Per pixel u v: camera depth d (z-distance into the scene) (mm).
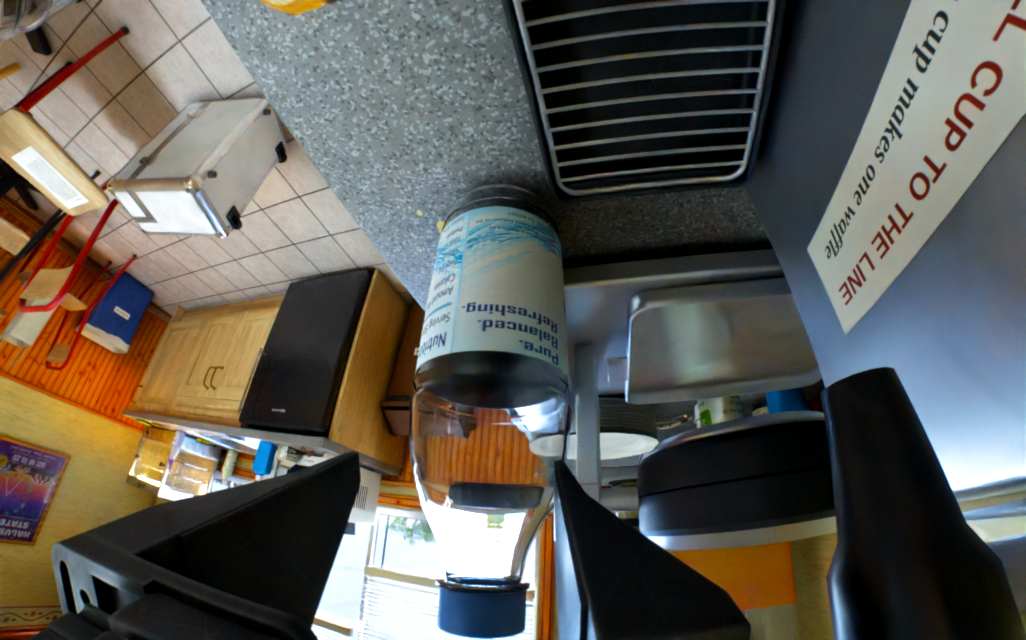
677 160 218
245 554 64
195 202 810
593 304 317
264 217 1515
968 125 58
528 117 211
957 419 70
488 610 131
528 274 205
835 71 107
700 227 277
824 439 210
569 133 215
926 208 78
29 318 1153
